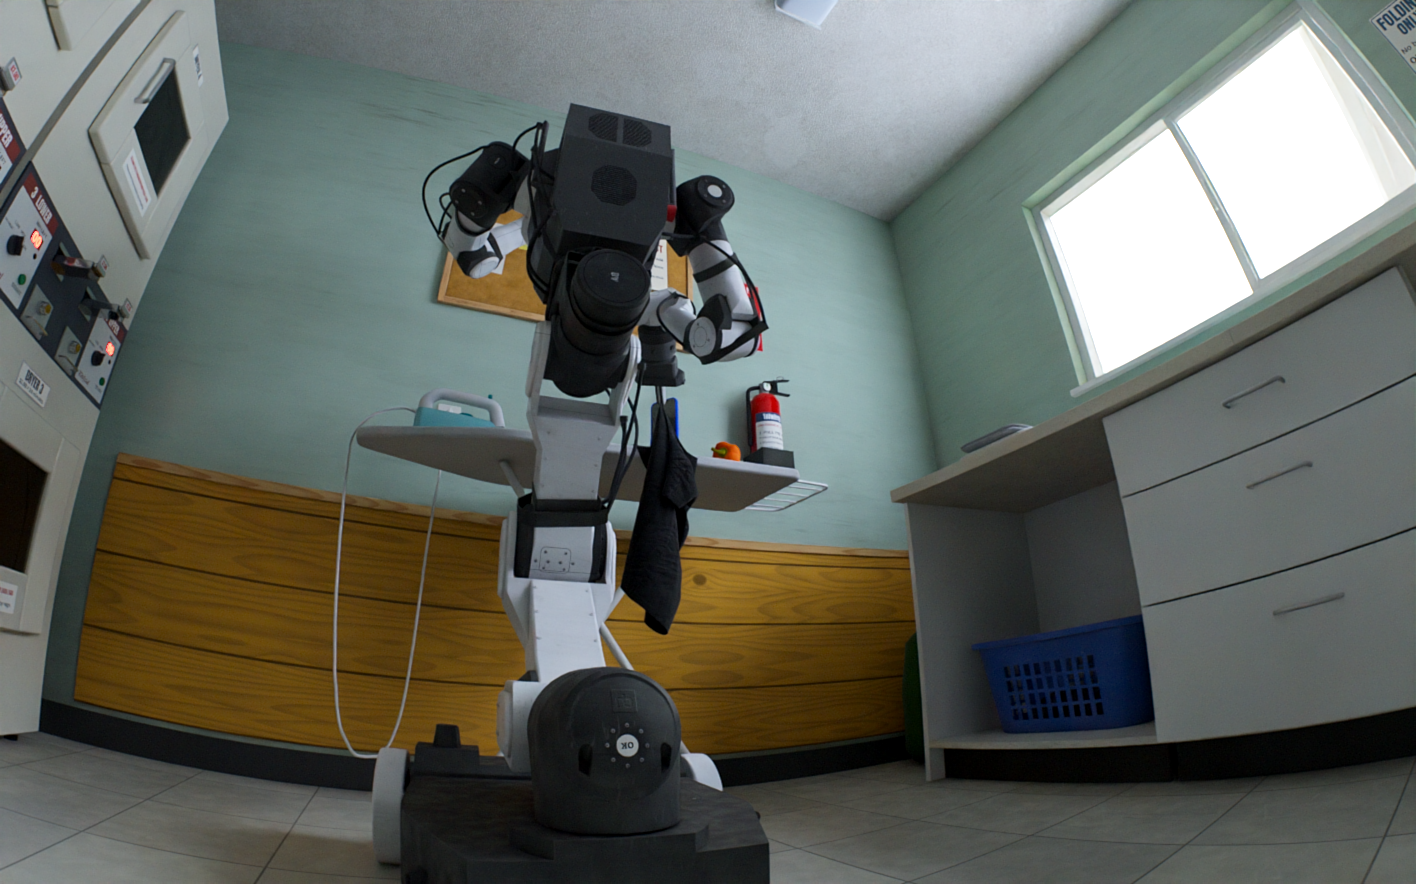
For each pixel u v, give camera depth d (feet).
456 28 6.795
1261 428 3.072
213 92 4.876
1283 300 2.934
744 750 5.831
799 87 7.877
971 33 6.891
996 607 6.208
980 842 2.956
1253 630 2.859
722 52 7.372
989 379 7.930
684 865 1.675
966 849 2.874
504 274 6.788
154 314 4.914
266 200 5.879
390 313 6.081
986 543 6.500
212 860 2.036
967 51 7.153
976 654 5.844
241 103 6.127
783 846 3.389
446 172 7.028
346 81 6.900
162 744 3.646
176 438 4.662
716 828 2.010
